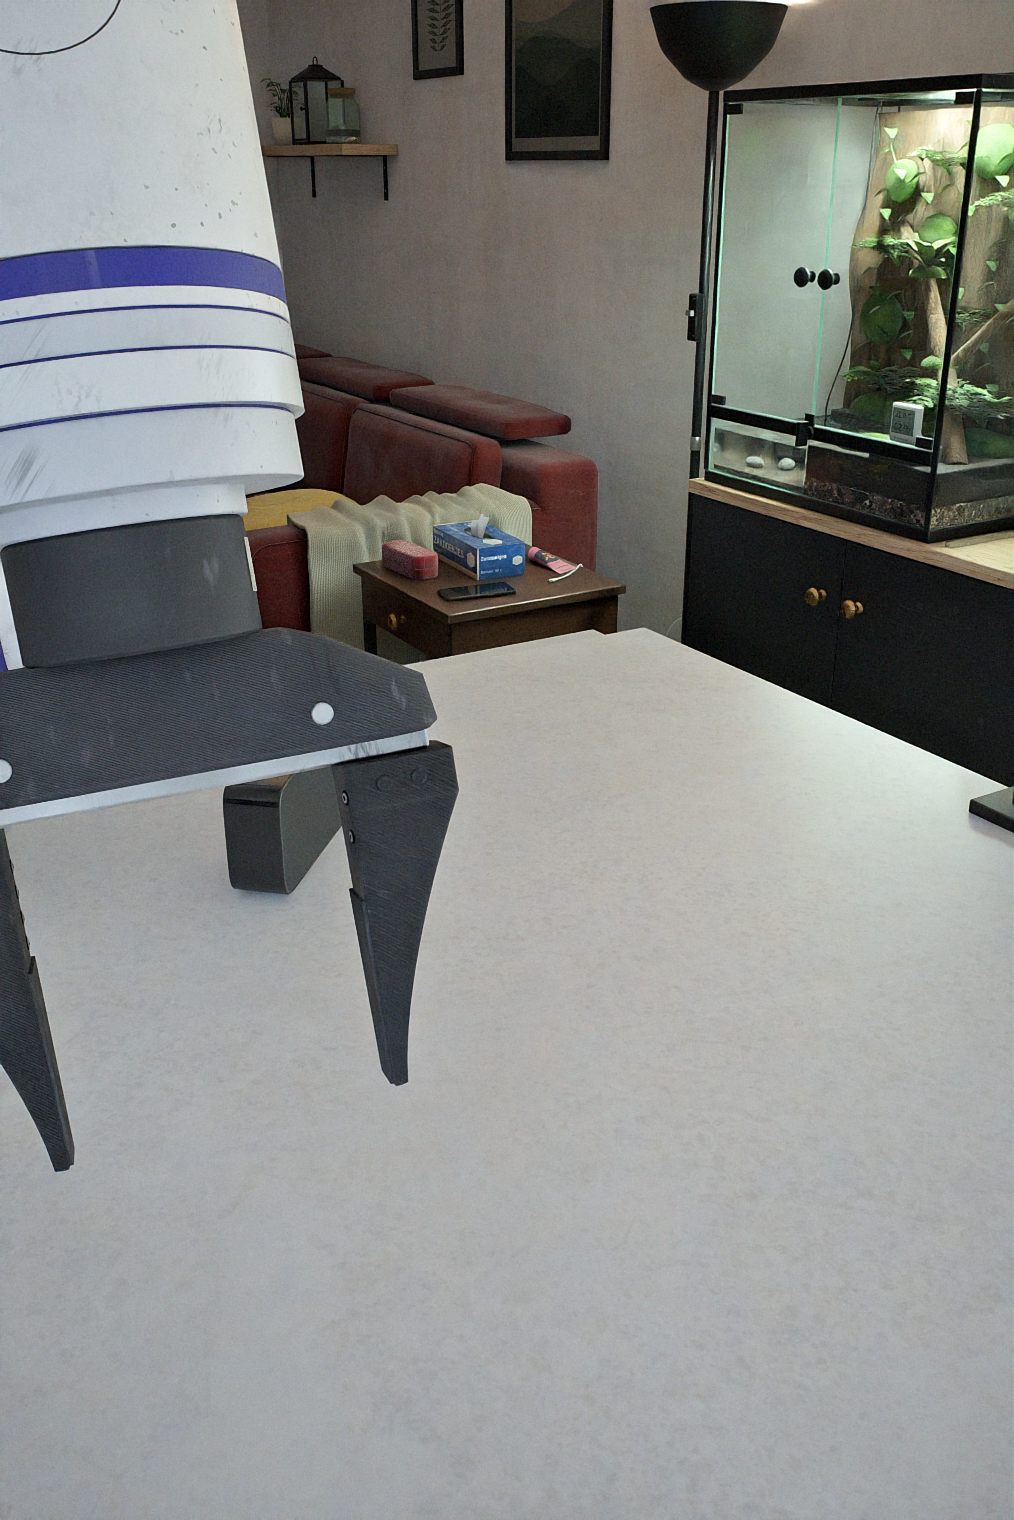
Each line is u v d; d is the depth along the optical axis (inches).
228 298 12.41
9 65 11.34
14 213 11.50
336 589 123.33
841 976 35.81
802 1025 33.77
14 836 43.26
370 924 14.63
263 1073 31.97
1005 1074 31.95
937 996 34.95
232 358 12.44
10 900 13.52
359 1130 30.08
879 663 96.37
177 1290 25.80
